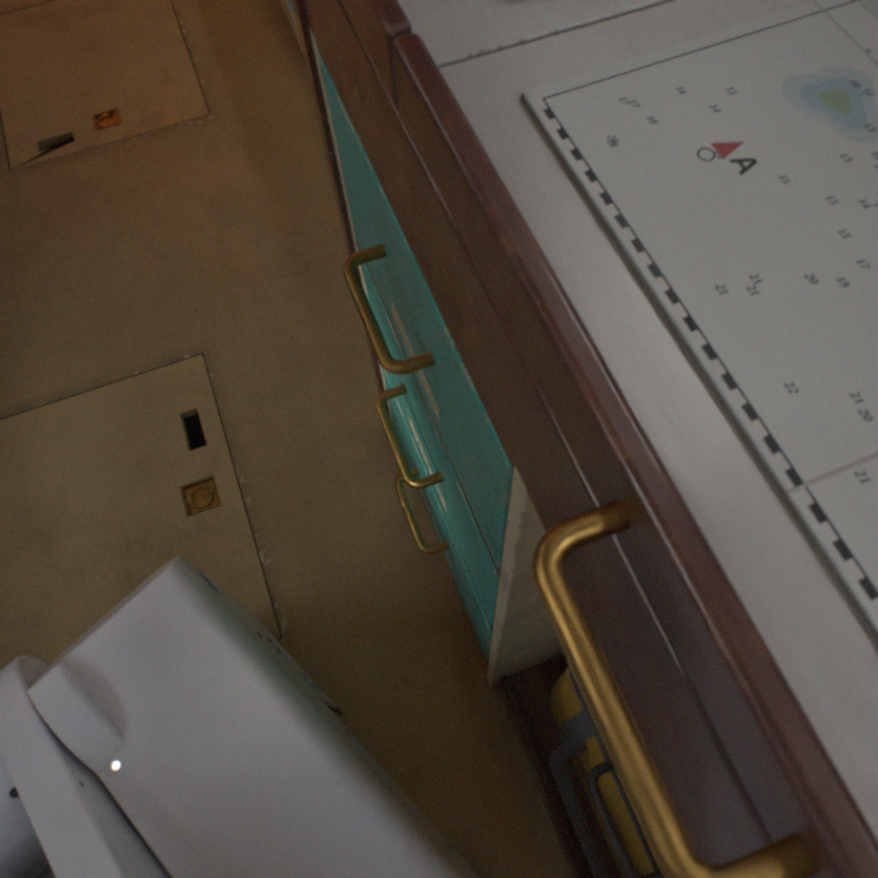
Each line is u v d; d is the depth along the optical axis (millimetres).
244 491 1114
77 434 1166
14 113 1498
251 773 593
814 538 227
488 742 948
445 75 328
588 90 315
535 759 877
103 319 1263
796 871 185
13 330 1261
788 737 185
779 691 189
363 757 646
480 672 987
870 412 244
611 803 735
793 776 182
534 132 311
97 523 1099
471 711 965
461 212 295
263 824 577
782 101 308
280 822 577
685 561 206
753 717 190
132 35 1594
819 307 262
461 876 569
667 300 266
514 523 419
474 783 928
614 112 309
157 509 1105
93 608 1042
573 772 892
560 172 300
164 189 1391
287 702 618
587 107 311
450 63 333
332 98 531
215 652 636
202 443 1304
